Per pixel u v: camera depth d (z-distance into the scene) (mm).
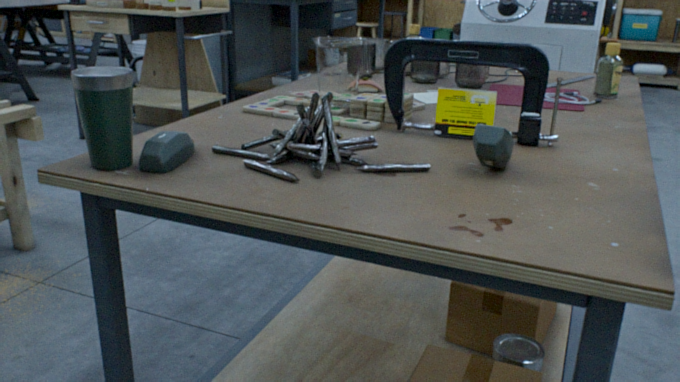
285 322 1644
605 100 1576
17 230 2452
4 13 6335
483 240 751
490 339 1511
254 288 2238
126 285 2237
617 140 1207
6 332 1941
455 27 3879
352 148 1033
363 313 1695
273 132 1024
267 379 1417
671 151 4070
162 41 4151
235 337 1946
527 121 1136
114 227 1035
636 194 918
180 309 2092
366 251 821
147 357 1836
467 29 3709
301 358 1496
